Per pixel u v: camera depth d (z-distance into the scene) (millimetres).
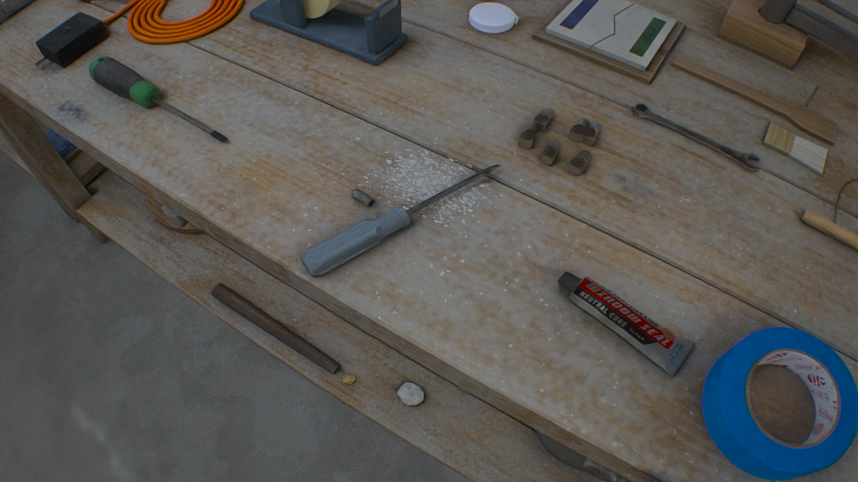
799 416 382
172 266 1295
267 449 1225
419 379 1137
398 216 475
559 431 403
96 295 1451
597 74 598
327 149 541
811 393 389
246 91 592
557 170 522
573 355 421
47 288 1464
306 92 590
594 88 585
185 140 554
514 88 585
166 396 1294
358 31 627
